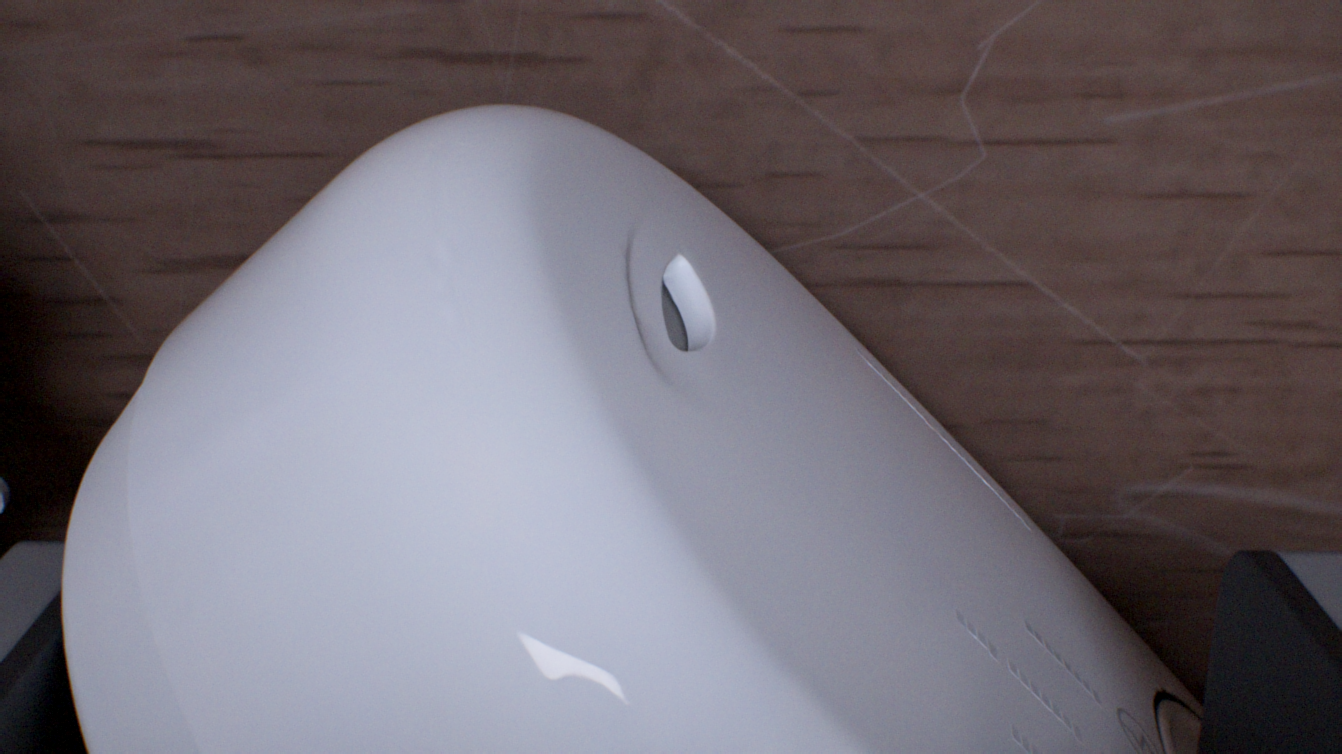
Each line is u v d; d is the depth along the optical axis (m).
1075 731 0.094
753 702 0.070
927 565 0.092
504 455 0.071
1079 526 0.135
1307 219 0.122
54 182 0.124
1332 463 0.132
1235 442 0.131
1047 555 0.120
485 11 0.116
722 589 0.072
